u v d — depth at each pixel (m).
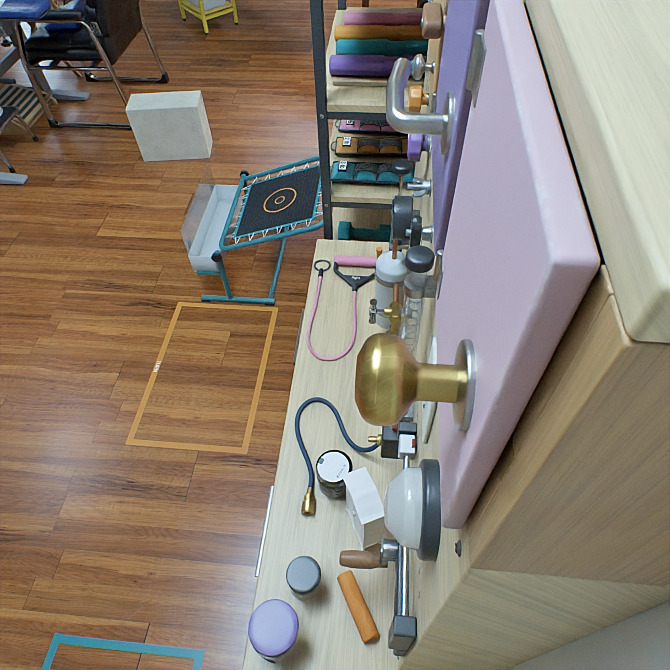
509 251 0.197
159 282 2.503
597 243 0.387
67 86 3.705
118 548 1.751
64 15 2.802
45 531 1.792
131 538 1.770
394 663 0.854
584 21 0.201
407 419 0.836
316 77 1.153
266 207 2.259
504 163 0.214
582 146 0.172
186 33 4.190
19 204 2.896
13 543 1.770
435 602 0.453
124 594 1.664
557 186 0.165
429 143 0.815
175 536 1.771
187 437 1.997
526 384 0.195
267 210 2.242
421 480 0.473
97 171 3.069
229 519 1.801
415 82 1.231
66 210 2.854
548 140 0.181
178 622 1.611
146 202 2.879
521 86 0.204
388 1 4.481
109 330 2.329
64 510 1.835
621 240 0.140
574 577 0.309
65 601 1.655
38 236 2.728
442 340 0.385
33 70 3.416
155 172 3.048
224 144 3.208
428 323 0.671
